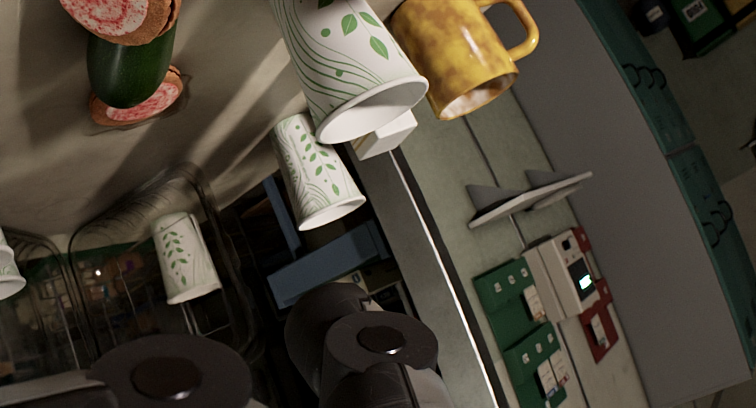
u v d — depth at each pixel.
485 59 0.453
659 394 1.762
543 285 1.693
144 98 0.406
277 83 0.584
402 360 0.124
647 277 1.835
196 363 0.089
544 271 1.690
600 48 1.957
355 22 0.374
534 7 2.179
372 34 0.370
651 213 1.822
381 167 1.702
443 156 1.807
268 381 6.449
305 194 0.645
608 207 1.975
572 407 1.557
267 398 6.406
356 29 0.372
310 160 0.650
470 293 1.561
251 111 0.628
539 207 1.879
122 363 0.092
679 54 2.970
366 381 0.120
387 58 0.361
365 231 1.902
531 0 2.186
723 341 1.556
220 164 0.750
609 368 1.755
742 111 2.635
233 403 0.080
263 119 0.658
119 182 0.700
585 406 1.589
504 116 2.160
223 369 0.087
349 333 0.136
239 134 0.677
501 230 1.779
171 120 0.589
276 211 2.450
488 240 1.718
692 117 2.932
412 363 0.122
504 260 1.712
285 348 8.809
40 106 0.490
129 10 0.316
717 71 2.758
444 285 1.541
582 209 2.071
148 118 0.569
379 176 1.710
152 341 0.096
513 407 1.434
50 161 0.592
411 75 0.358
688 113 2.954
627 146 1.896
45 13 0.385
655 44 3.106
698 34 2.667
